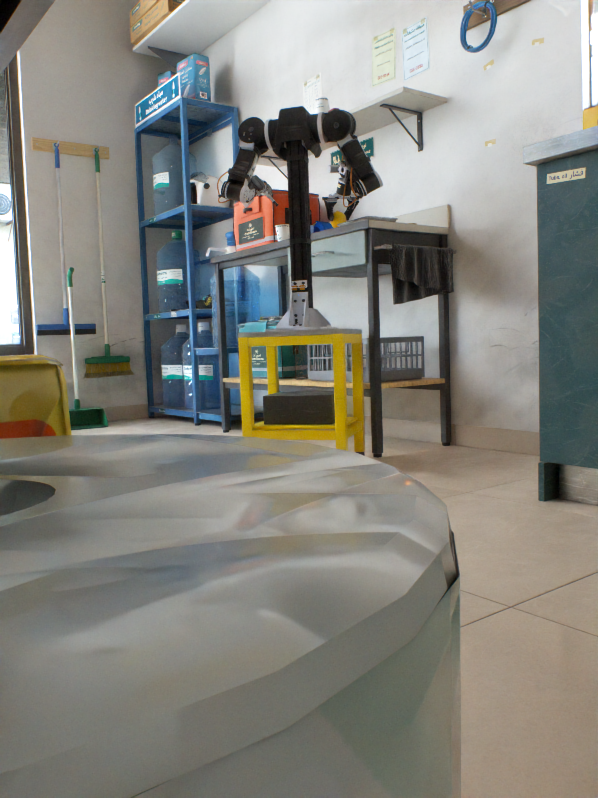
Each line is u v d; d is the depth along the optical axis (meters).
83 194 4.091
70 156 4.036
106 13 4.119
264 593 0.074
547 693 0.837
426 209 2.817
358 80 3.102
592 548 1.396
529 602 1.127
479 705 0.816
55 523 0.110
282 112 2.399
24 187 3.935
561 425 1.746
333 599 0.074
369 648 0.073
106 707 0.055
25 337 3.978
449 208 2.734
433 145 2.780
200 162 4.302
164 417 4.339
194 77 3.856
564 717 0.782
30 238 3.926
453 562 0.100
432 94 2.653
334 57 3.221
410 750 0.080
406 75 2.866
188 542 0.095
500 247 2.560
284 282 3.639
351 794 0.071
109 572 0.083
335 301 3.350
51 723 0.052
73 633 0.065
